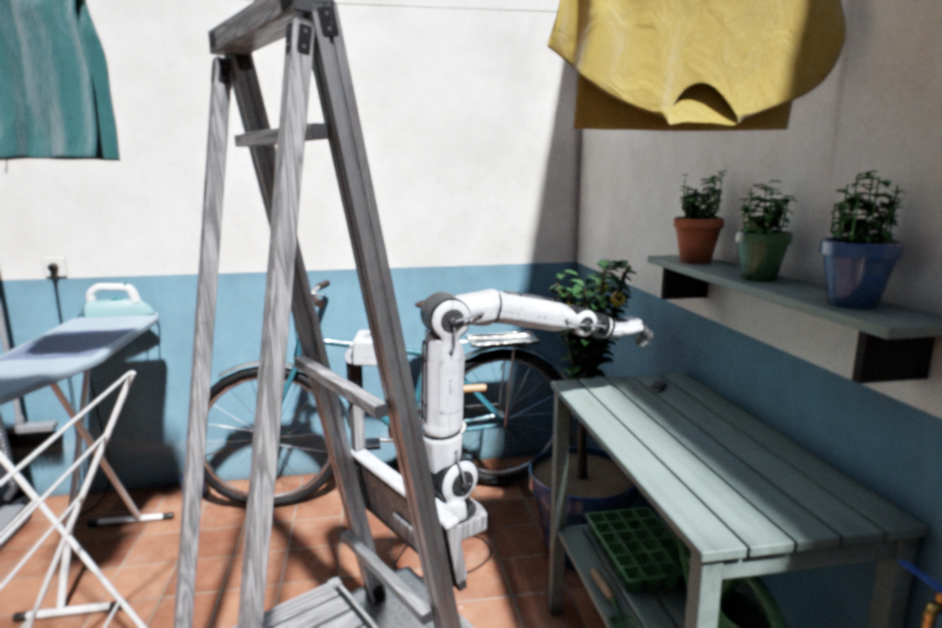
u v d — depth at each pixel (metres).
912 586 1.134
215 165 1.303
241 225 2.595
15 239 2.463
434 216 2.723
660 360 2.082
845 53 1.235
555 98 2.695
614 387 1.779
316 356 1.526
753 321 1.567
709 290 1.763
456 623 1.410
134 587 2.117
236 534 2.420
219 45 1.237
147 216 2.525
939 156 1.043
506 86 2.648
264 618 1.514
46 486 2.708
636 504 2.327
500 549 2.313
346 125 1.023
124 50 2.377
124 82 2.401
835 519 1.106
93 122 1.456
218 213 1.324
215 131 1.291
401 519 1.522
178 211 2.541
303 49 0.959
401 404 1.198
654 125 1.223
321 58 0.979
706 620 1.058
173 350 2.666
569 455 2.400
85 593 2.089
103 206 2.489
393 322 1.152
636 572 1.644
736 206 1.618
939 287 1.053
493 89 2.641
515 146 2.713
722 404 1.647
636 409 1.616
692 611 1.071
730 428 1.494
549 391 3.014
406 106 2.597
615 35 1.120
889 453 1.170
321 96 1.021
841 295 1.109
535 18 2.604
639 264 2.211
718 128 1.251
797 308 1.177
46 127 1.473
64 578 2.009
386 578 1.500
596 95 1.190
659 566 1.655
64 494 2.729
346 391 1.291
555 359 2.980
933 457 1.079
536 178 2.761
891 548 1.098
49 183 2.438
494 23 2.581
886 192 1.152
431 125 2.632
